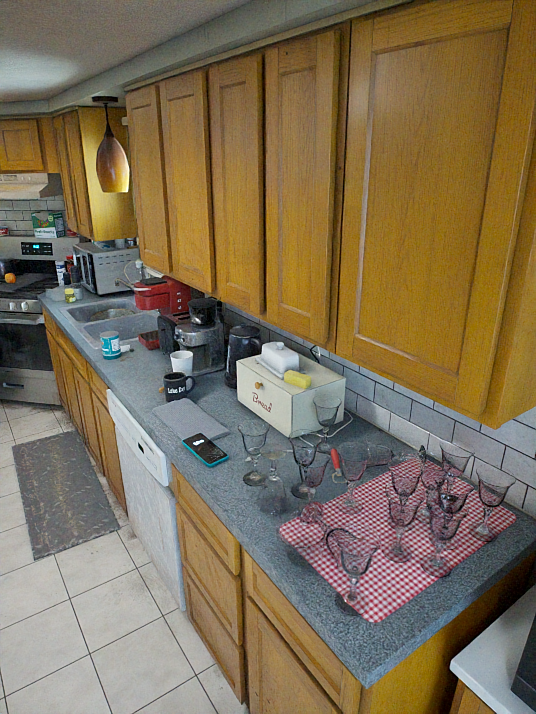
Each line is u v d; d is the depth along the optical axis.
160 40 1.496
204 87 1.477
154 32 1.397
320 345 1.296
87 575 2.168
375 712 0.947
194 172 1.647
